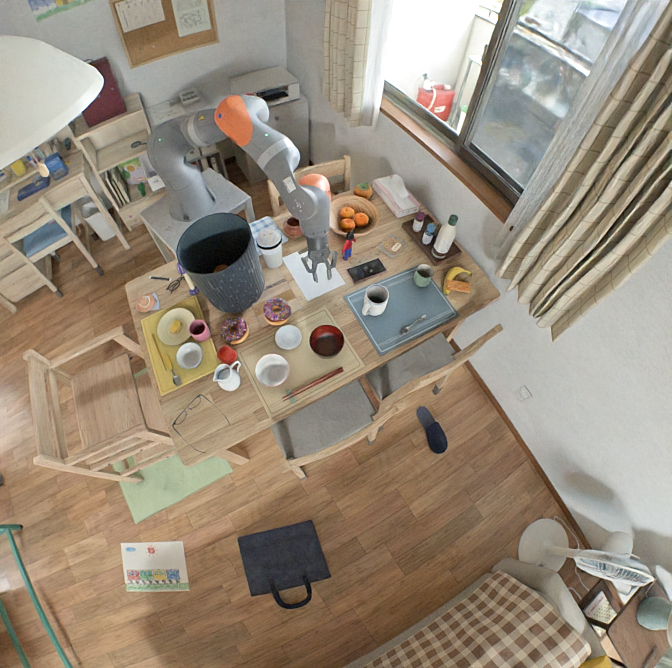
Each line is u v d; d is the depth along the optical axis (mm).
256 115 967
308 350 1207
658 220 658
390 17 1073
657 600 937
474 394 1955
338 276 1354
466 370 2017
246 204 1549
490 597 1067
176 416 1069
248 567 1421
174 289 1255
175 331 1173
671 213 607
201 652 1237
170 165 1167
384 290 1241
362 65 1332
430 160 1464
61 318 1936
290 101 2085
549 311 1113
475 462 1784
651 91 494
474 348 1165
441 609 1314
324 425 1379
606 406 1166
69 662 1003
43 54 352
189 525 1521
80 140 1532
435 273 1402
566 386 1340
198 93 1938
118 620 1239
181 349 1124
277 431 1352
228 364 1134
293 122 2223
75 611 1210
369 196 1527
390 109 1518
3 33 937
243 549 1453
